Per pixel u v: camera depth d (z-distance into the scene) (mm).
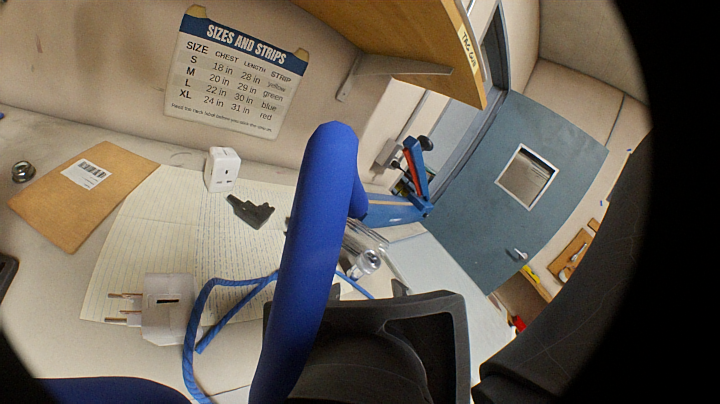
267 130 423
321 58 367
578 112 583
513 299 830
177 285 94
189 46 258
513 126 854
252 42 299
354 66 393
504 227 849
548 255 696
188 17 227
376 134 572
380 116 533
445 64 207
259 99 373
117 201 169
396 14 167
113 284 100
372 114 516
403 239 418
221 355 105
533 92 993
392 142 591
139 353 69
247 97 360
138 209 184
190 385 52
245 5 253
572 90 614
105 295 87
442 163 1904
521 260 690
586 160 395
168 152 313
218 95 333
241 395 78
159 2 189
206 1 223
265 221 276
